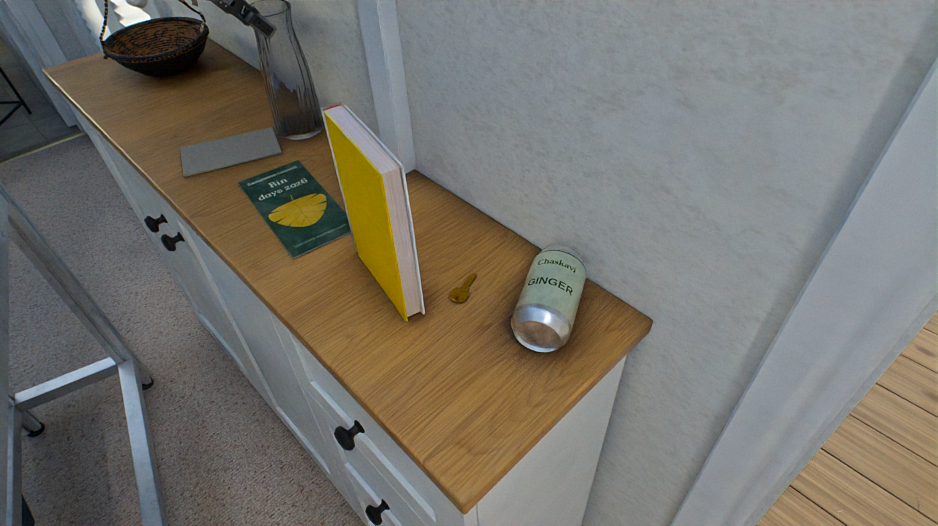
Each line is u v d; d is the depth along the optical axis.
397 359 0.630
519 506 0.696
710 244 0.549
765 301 0.537
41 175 2.389
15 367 1.693
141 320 1.808
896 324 0.448
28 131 2.639
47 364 1.697
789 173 0.457
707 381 0.653
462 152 0.776
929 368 1.607
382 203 0.547
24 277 1.961
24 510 1.388
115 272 1.967
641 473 0.868
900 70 0.371
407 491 0.719
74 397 1.613
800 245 0.482
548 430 0.581
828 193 0.443
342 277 0.723
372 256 0.682
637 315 0.666
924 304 0.434
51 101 2.620
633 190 0.585
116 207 2.224
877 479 1.387
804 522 1.320
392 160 0.537
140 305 1.854
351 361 0.630
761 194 0.484
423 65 0.739
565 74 0.573
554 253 0.650
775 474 0.636
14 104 2.820
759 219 0.497
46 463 1.475
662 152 0.535
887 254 0.417
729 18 0.430
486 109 0.691
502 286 0.705
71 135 2.600
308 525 1.341
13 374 1.676
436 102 0.760
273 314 0.768
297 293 0.706
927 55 0.357
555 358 0.625
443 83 0.728
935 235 0.396
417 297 0.656
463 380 0.608
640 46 0.495
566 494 0.854
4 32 2.638
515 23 0.587
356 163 0.572
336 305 0.690
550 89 0.598
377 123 0.909
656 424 0.772
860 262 0.434
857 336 0.477
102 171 2.401
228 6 0.747
